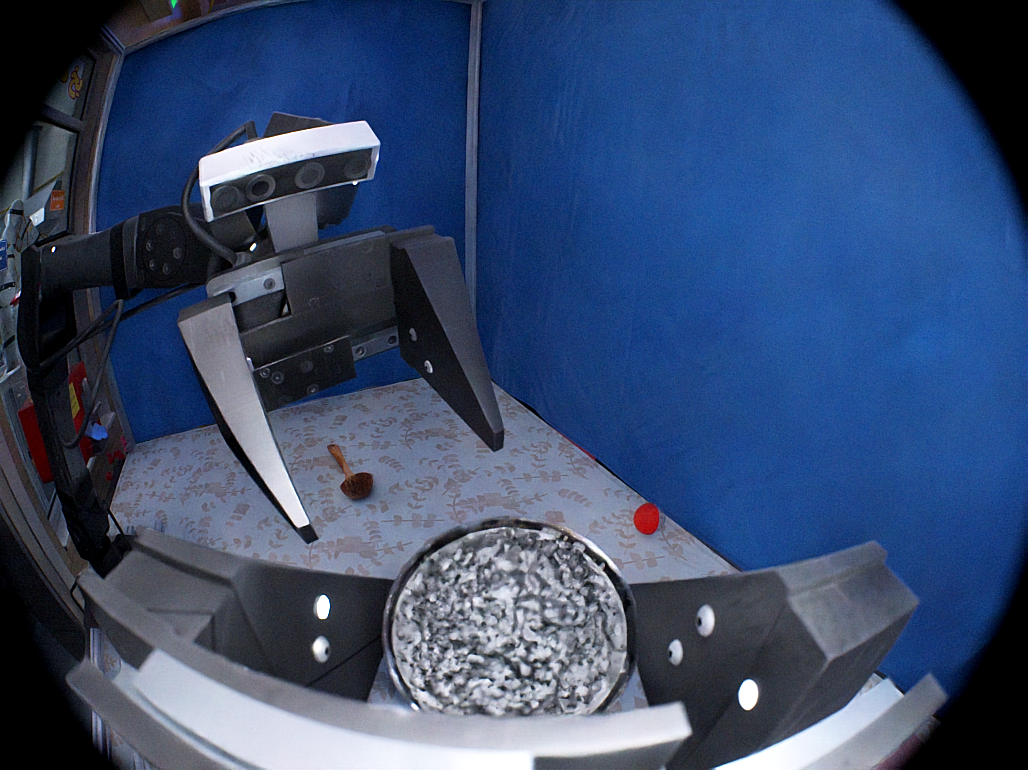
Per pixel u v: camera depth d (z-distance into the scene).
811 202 0.312
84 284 0.176
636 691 0.338
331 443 0.753
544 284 0.768
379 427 0.813
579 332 0.699
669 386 0.552
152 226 0.177
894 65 0.124
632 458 0.647
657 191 0.491
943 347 0.209
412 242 0.189
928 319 0.222
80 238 0.171
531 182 0.722
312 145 0.156
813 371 0.363
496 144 0.788
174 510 0.524
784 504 0.417
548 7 0.526
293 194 0.168
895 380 0.271
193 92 0.471
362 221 0.814
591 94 0.526
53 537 0.467
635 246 0.552
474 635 0.107
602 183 0.569
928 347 0.228
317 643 0.065
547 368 0.811
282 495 0.127
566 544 0.128
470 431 0.811
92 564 0.271
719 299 0.449
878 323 0.281
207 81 0.476
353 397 0.926
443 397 0.198
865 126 0.214
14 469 0.299
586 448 0.755
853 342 0.314
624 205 0.548
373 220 0.822
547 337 0.791
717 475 0.502
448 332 0.173
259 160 0.142
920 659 0.175
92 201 0.407
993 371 0.142
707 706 0.054
